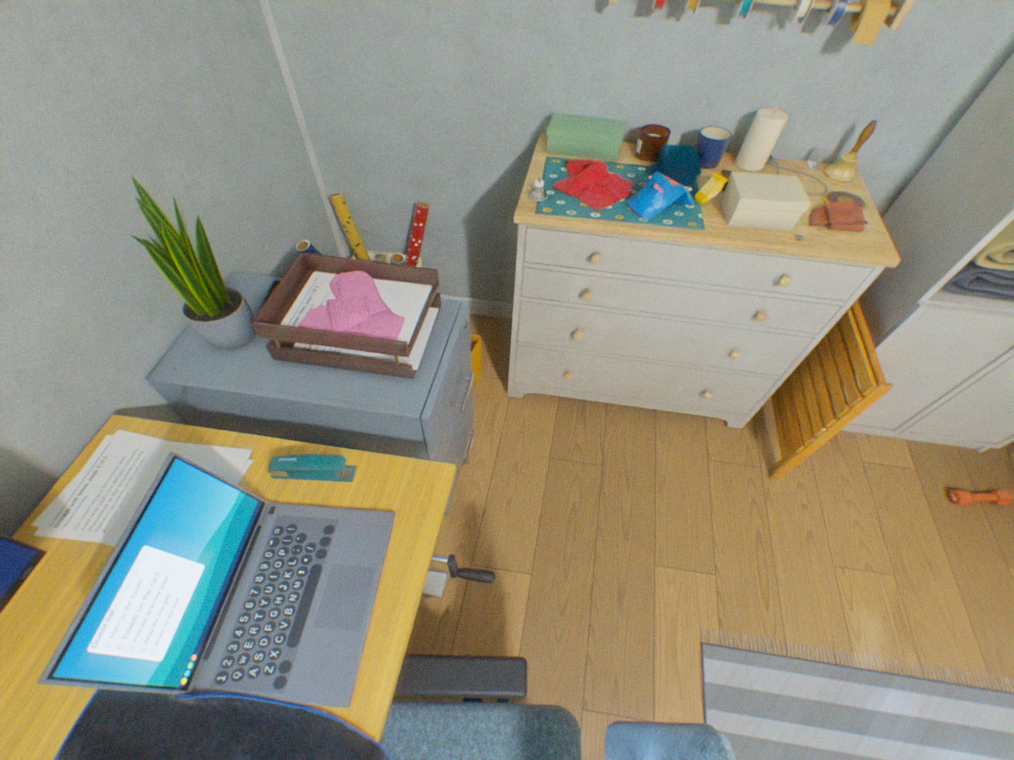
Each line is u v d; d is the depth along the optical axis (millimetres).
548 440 1870
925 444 1922
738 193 1207
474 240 1929
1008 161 1153
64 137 890
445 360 1211
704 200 1300
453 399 1365
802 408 1633
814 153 1454
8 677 746
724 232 1243
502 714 963
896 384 1640
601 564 1594
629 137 1513
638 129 1489
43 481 964
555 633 1466
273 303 1129
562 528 1663
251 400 1150
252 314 1195
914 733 1343
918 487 1807
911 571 1618
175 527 740
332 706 739
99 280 1006
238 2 1244
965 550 1668
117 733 705
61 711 723
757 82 1340
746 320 1455
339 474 965
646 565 1598
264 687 741
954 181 1309
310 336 1083
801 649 1464
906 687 1409
